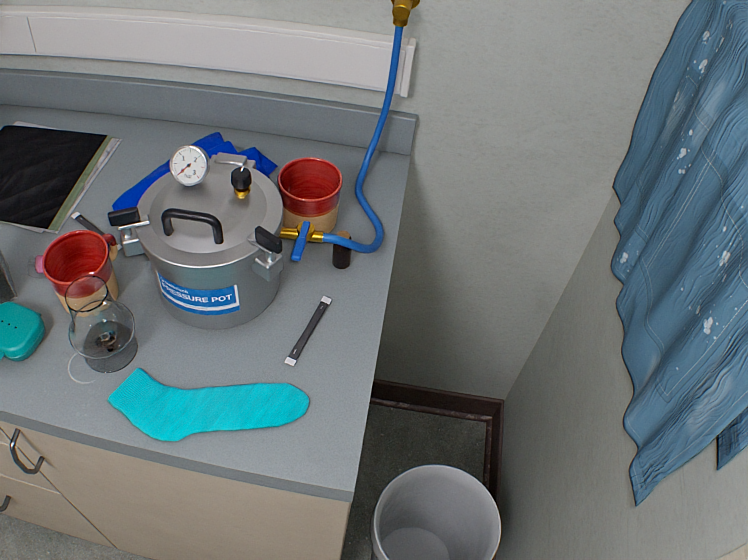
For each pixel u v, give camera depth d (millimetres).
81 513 1073
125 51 904
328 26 869
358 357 773
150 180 891
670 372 542
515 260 1203
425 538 1467
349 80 905
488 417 1683
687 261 541
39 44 902
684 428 507
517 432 1415
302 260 859
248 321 789
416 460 1599
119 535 1145
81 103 1008
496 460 1528
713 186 517
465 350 1467
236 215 703
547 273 1218
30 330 710
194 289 707
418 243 1206
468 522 1312
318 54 876
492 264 1222
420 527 1481
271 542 951
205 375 735
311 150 1003
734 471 525
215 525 926
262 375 744
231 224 694
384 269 863
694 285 527
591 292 1069
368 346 784
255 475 672
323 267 855
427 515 1422
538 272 1220
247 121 1003
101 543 1265
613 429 854
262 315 797
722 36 532
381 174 982
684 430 506
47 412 679
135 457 737
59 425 671
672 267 590
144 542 1147
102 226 863
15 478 970
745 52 473
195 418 691
